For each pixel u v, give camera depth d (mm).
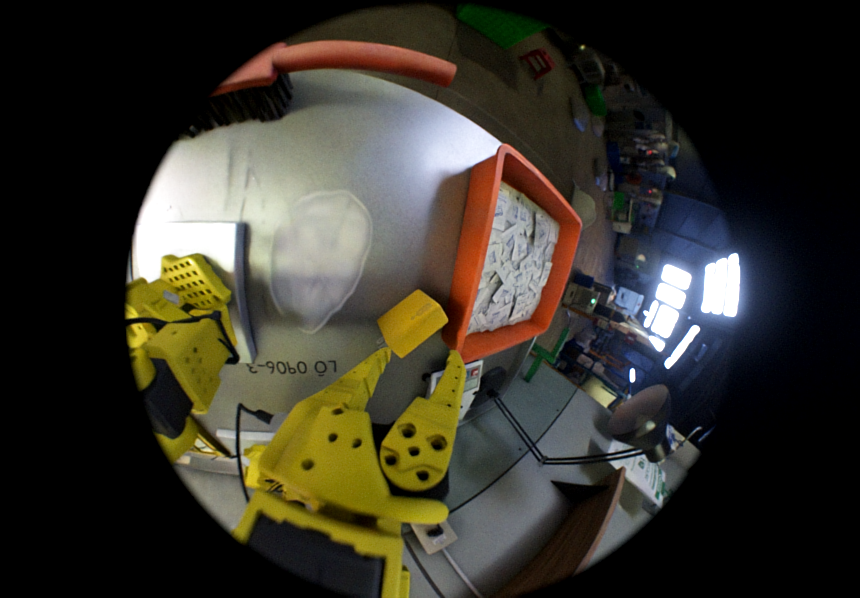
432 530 156
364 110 98
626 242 4843
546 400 587
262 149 72
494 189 145
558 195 202
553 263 357
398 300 212
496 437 427
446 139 149
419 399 57
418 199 170
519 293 314
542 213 269
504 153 131
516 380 699
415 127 129
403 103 108
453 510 227
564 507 184
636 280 7971
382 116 109
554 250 350
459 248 215
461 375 86
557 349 578
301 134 84
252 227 99
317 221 131
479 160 180
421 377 302
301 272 142
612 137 1745
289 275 136
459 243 214
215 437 111
